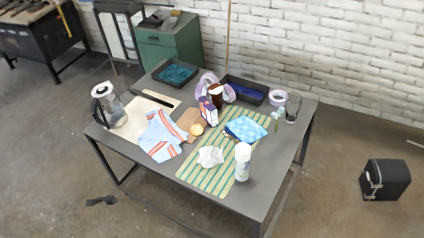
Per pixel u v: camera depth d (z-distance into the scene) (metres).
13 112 2.986
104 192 2.127
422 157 2.031
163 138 1.514
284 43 2.364
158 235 1.846
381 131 2.269
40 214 2.022
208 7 2.472
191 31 2.530
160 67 1.950
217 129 1.523
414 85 2.021
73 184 2.204
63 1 2.989
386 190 1.723
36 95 3.167
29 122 2.824
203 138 1.487
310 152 2.204
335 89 2.419
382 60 2.028
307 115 1.531
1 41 3.275
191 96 1.741
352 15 1.922
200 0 2.465
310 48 2.277
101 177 2.232
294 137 1.432
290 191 1.863
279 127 1.490
